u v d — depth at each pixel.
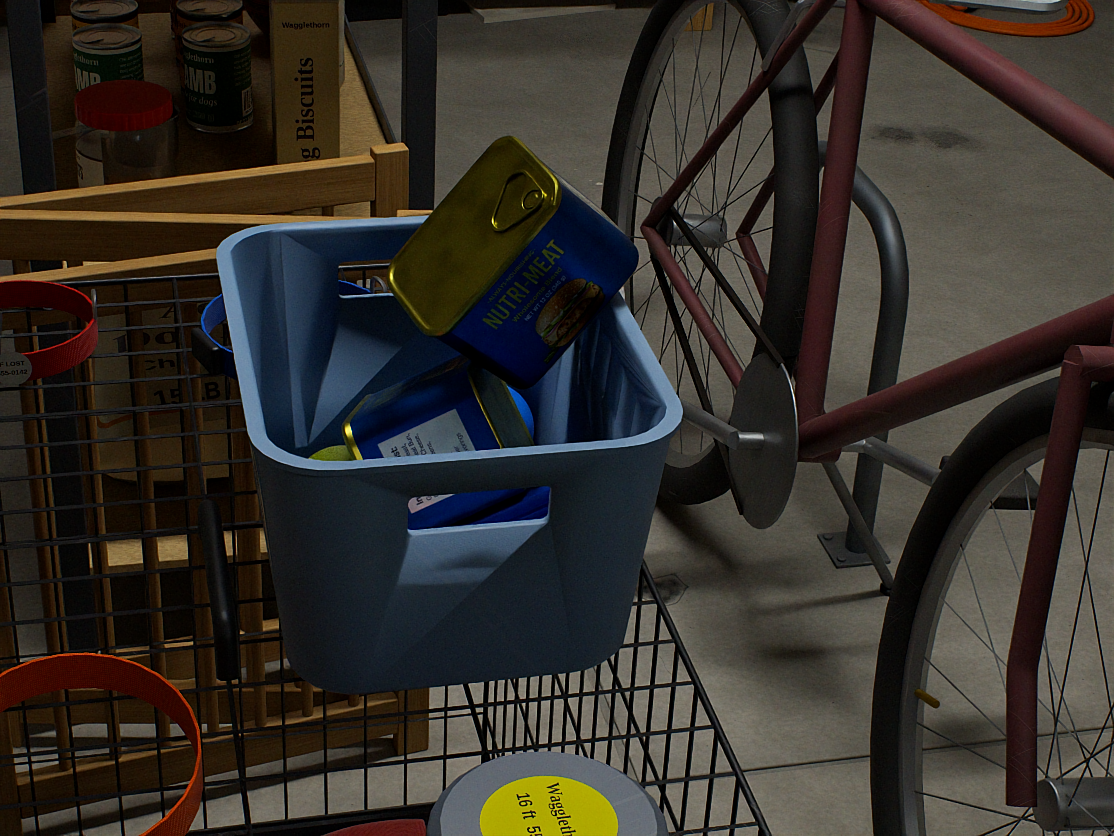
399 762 1.087
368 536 1.061
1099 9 4.256
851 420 1.889
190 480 1.857
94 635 2.119
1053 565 1.471
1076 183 3.414
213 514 1.226
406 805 1.906
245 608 1.937
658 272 2.355
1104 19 4.198
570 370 1.293
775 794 1.998
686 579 2.320
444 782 1.925
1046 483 1.460
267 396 1.313
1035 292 3.033
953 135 3.580
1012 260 3.129
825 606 2.286
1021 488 1.900
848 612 2.278
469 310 1.160
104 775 1.881
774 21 2.129
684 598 2.287
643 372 1.140
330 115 2.014
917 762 1.766
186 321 1.684
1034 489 1.903
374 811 1.898
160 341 2.239
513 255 1.152
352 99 2.328
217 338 2.245
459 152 3.402
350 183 1.853
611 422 1.202
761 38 2.134
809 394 2.015
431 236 1.209
